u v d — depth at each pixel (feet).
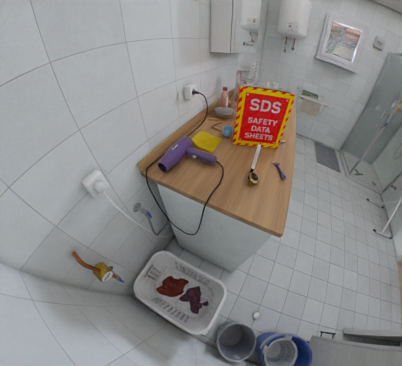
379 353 0.661
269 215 1.708
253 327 2.795
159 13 1.224
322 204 5.063
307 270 3.585
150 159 2.294
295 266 3.720
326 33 3.860
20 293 0.658
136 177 2.219
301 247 4.077
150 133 2.131
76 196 1.394
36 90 0.700
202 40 2.145
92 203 1.626
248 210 1.766
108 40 0.986
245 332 2.565
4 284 0.568
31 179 0.901
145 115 1.897
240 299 3.303
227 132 2.667
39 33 0.499
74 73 0.903
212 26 2.090
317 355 1.637
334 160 6.834
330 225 4.448
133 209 2.404
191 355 1.698
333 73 5.078
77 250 1.563
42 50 0.588
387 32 2.206
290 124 3.249
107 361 0.728
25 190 0.868
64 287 1.361
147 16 1.138
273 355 1.986
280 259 3.915
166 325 2.663
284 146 2.622
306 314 2.784
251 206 1.801
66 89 0.912
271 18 4.784
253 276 3.677
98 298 1.855
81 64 0.912
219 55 2.873
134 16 1.028
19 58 0.481
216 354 2.157
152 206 2.916
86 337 0.854
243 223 1.775
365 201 4.971
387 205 4.474
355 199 5.093
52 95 0.831
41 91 0.738
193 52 2.117
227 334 2.730
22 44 0.447
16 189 0.791
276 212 1.729
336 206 4.949
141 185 2.394
